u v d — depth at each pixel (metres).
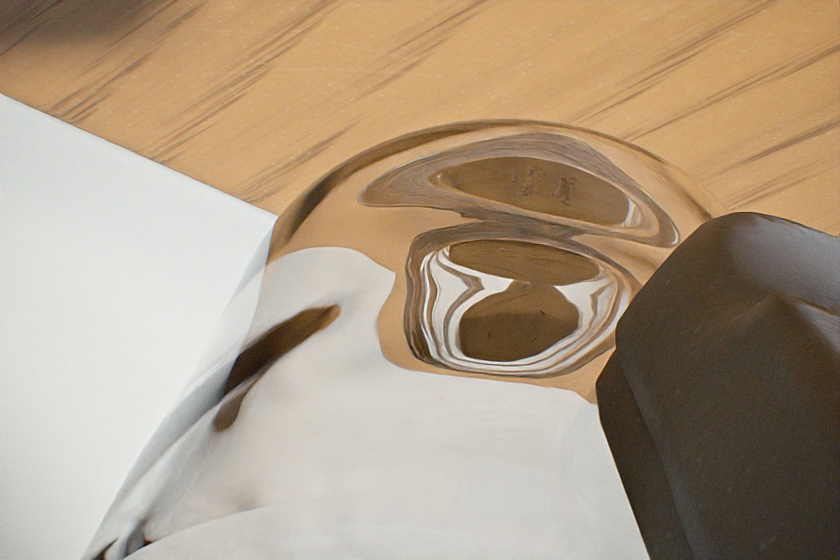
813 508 0.067
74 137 0.267
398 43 0.228
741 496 0.071
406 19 0.224
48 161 0.260
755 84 0.237
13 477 0.228
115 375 0.249
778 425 0.072
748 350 0.078
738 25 0.227
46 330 0.244
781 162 0.253
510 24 0.225
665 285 0.089
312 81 0.234
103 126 0.241
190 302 0.266
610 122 0.244
